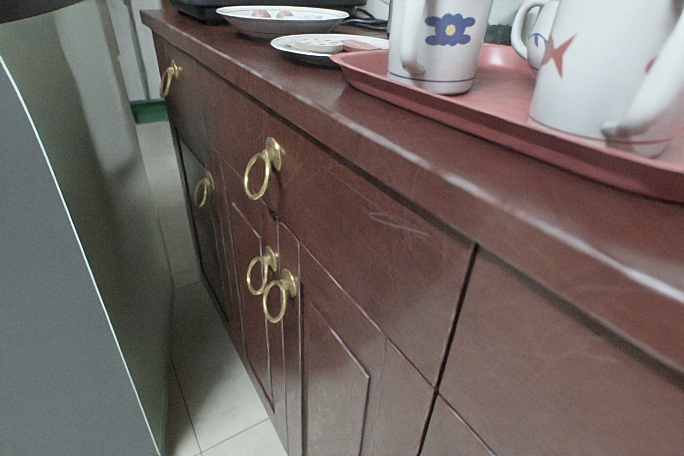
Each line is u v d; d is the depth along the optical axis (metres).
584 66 0.221
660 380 0.170
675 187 0.191
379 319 0.358
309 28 0.557
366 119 0.298
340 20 0.584
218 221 0.840
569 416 0.212
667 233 0.176
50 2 0.599
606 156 0.203
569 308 0.195
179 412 1.014
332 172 0.362
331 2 0.768
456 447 0.307
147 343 0.884
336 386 0.502
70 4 0.683
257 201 0.577
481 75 0.434
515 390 0.240
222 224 0.814
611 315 0.164
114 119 0.856
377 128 0.282
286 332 0.620
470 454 0.294
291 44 0.477
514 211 0.191
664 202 0.200
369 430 0.458
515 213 0.190
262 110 0.468
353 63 0.399
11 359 0.631
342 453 0.548
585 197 0.202
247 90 0.451
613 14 0.206
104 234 0.678
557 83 0.237
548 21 0.331
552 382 0.215
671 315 0.146
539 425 0.231
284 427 0.800
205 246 1.078
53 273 0.575
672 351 0.150
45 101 0.513
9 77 0.443
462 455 0.303
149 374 0.865
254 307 0.774
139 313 0.847
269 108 0.448
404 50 0.307
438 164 0.232
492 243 0.206
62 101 0.570
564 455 0.222
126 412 0.767
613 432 0.194
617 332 0.164
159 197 1.938
